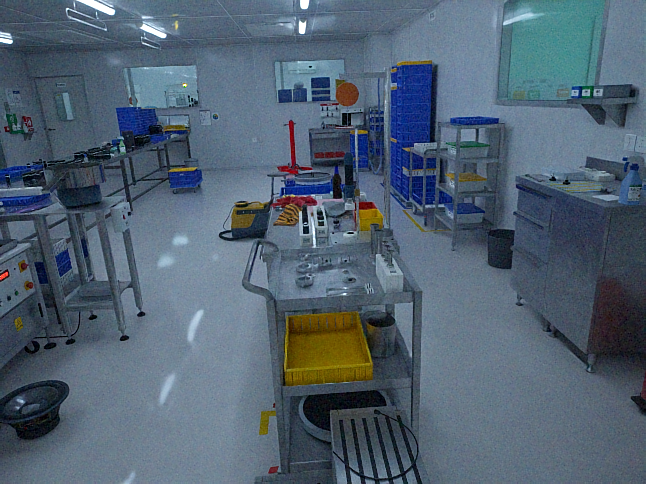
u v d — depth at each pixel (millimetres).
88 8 5229
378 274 1612
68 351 2822
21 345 2575
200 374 2525
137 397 2351
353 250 1914
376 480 1188
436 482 1763
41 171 4326
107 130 9602
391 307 1982
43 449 2022
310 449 1717
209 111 9598
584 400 2184
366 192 6994
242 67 9390
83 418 2211
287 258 1873
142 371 2578
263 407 2233
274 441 2009
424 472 1208
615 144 2694
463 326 2914
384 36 8525
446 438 1983
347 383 1531
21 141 8806
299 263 1778
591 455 1859
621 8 2581
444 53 5652
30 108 9168
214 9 5601
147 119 8350
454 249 4299
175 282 3828
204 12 5763
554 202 2547
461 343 2720
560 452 1881
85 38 7406
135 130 7786
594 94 2567
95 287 3078
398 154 6396
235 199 6905
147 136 7269
